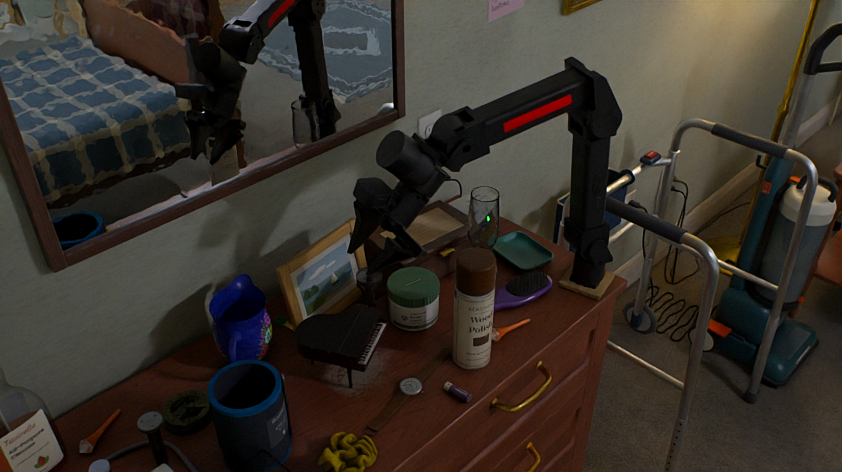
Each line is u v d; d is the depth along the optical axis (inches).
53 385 47.04
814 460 85.01
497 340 52.30
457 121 44.81
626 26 79.37
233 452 42.55
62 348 46.38
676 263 115.13
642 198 101.95
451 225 58.52
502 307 55.16
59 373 46.99
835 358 98.15
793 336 96.50
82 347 47.40
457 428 48.57
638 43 82.82
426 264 56.31
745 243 91.95
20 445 40.86
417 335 53.26
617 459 85.43
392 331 53.62
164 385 49.58
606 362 98.02
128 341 49.79
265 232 54.53
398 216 45.71
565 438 64.64
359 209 47.04
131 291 48.28
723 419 90.02
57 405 47.89
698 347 67.68
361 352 48.07
